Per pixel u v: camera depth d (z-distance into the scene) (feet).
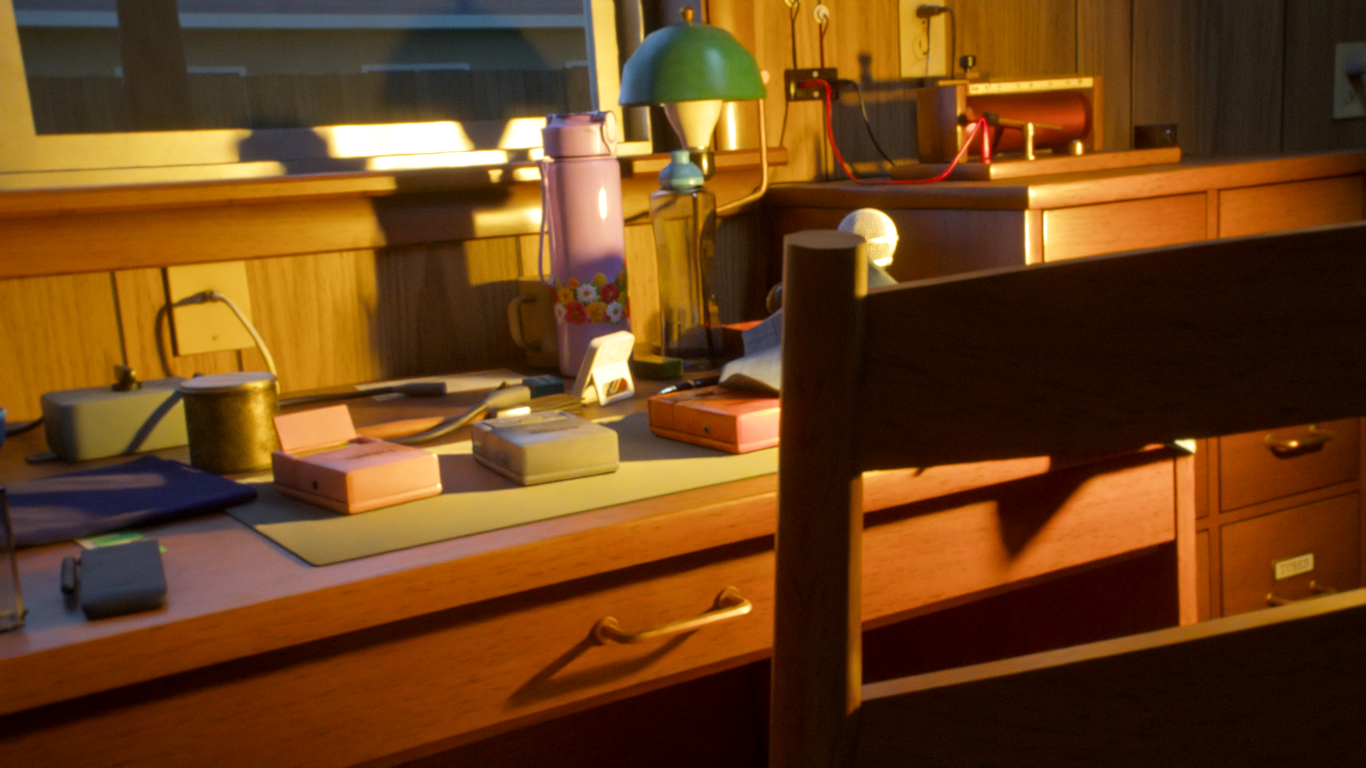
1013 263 4.690
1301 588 5.526
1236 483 5.278
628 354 4.381
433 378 4.931
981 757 1.726
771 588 3.272
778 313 4.561
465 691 2.908
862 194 5.228
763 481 3.235
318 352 4.937
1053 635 4.393
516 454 3.273
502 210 5.178
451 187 4.998
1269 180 5.130
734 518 3.097
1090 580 4.235
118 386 3.991
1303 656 1.834
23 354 4.482
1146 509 3.877
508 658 2.949
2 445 3.903
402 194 5.002
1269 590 5.434
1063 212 4.697
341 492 3.116
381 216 4.955
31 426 4.309
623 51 5.936
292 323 4.881
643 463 3.458
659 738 5.632
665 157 5.416
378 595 2.702
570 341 4.724
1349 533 5.634
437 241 5.068
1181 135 6.975
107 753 2.572
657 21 5.818
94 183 4.838
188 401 3.627
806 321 1.508
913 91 6.124
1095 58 6.633
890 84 6.058
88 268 4.505
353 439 3.460
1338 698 1.867
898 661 5.027
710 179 5.620
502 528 2.963
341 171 5.244
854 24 5.928
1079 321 1.587
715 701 5.749
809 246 1.486
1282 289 1.653
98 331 4.580
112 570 2.706
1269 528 5.397
